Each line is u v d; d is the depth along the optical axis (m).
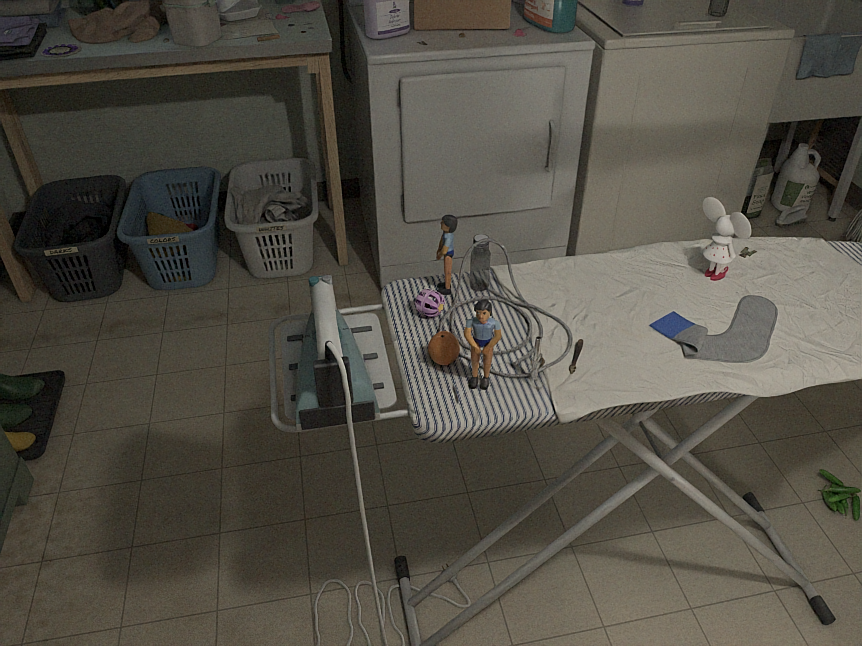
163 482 2.050
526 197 2.568
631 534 1.913
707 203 1.220
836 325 1.175
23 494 1.972
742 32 2.361
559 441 2.171
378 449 2.148
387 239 2.596
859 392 2.332
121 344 2.525
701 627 1.708
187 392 2.337
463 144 2.389
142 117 2.921
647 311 1.205
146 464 2.101
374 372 1.109
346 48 2.916
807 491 2.021
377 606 1.258
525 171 2.501
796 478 2.057
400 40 2.281
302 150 3.151
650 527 1.930
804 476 2.063
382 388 1.080
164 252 2.750
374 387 1.078
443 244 1.184
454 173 2.450
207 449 2.147
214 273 2.840
